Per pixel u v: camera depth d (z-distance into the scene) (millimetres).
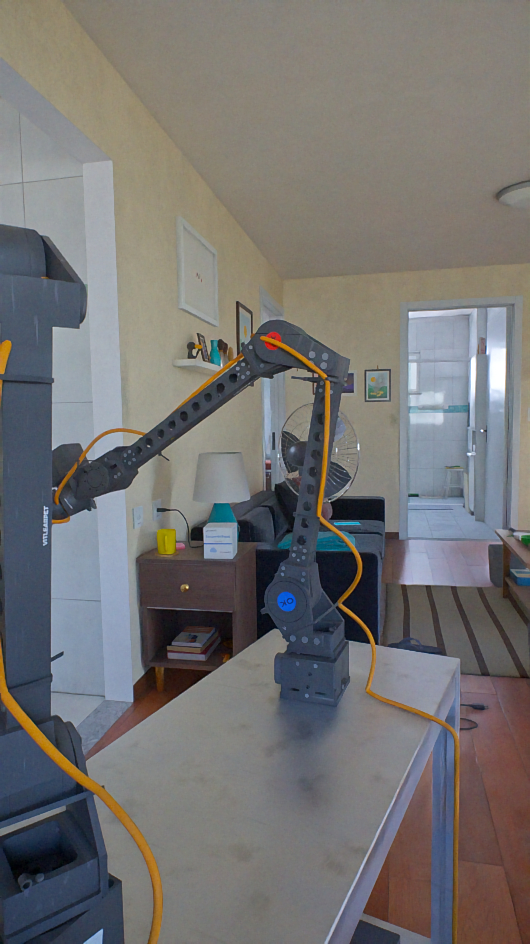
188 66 2214
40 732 421
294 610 903
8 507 403
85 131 2010
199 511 3200
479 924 1314
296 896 531
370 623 2616
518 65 2241
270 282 5016
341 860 574
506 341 5322
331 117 2603
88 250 2254
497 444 5676
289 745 779
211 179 3245
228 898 530
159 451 1026
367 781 698
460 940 1274
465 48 2133
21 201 2324
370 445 5531
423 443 8642
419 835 1598
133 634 2392
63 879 428
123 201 2294
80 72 1978
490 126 2706
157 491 2631
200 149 2887
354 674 993
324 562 2634
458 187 3414
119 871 564
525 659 2737
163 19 1954
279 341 873
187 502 3013
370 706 881
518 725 2161
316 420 891
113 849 594
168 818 639
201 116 2576
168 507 2760
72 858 458
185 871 563
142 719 2250
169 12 1921
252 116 2583
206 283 3272
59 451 1061
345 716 853
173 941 487
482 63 2225
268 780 704
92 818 455
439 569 4424
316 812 645
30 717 449
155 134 2598
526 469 5266
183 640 2505
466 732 2119
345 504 4417
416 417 8629
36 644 438
